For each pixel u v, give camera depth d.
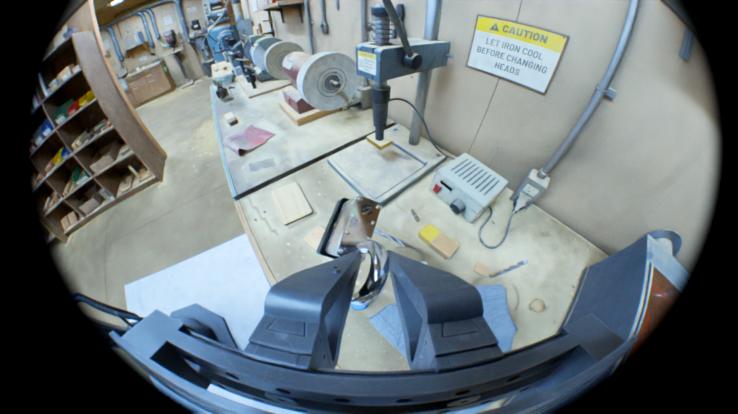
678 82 0.105
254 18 1.681
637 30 0.138
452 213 0.451
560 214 0.404
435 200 0.483
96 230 0.834
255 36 1.081
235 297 0.314
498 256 0.357
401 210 0.461
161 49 3.106
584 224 0.352
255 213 0.439
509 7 0.301
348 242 0.148
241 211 0.441
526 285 0.295
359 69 0.359
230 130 0.725
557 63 0.288
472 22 0.379
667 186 0.161
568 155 0.345
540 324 0.222
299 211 0.442
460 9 0.380
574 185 0.353
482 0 0.332
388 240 0.401
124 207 1.138
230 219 1.249
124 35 2.215
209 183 1.503
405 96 0.670
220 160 1.743
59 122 0.458
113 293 0.506
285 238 0.395
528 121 0.394
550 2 0.238
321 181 0.530
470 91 0.478
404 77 0.630
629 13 0.128
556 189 0.395
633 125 0.210
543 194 0.429
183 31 3.201
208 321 0.249
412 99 0.652
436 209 0.462
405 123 0.739
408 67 0.343
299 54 0.674
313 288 0.057
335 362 0.053
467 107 0.508
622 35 0.159
